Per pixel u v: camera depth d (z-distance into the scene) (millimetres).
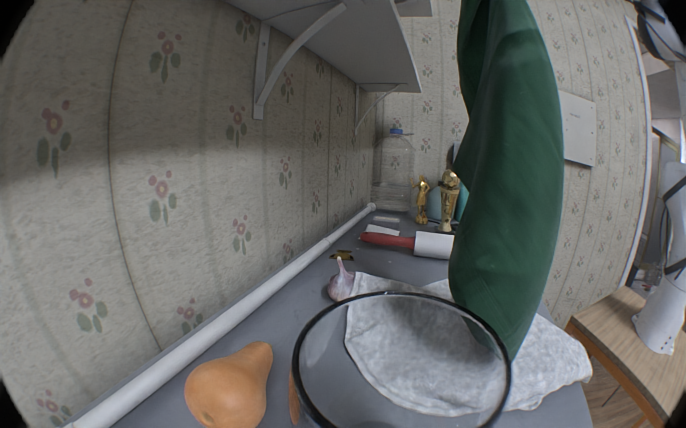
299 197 518
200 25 199
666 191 147
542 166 129
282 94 399
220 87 267
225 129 296
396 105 970
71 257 115
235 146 321
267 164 400
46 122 69
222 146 298
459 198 753
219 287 324
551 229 135
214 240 309
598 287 751
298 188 509
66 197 107
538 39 111
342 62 527
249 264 388
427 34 821
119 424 85
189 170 253
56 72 59
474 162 221
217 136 285
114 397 96
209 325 228
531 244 139
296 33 355
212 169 289
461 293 174
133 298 187
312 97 498
